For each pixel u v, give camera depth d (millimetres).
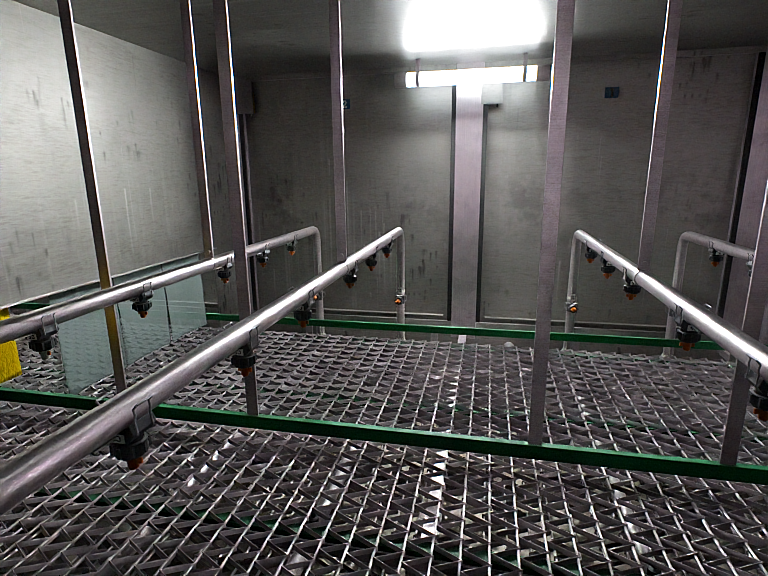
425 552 844
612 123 1870
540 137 1937
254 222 2292
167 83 1734
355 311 2261
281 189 2225
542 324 997
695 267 1924
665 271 1951
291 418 1188
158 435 1501
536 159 1959
